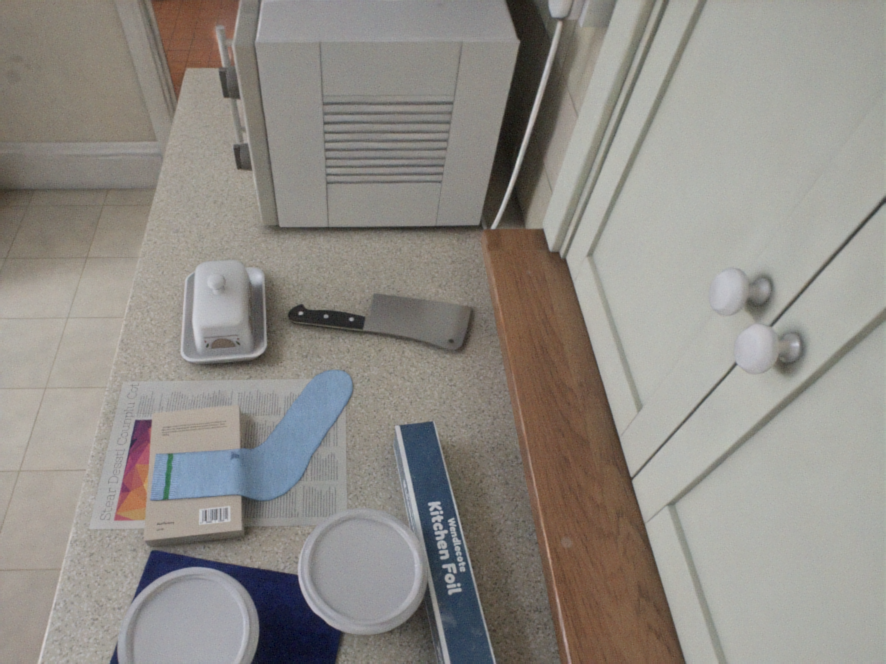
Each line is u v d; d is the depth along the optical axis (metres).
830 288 0.366
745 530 0.459
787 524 0.415
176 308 0.854
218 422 0.726
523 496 0.701
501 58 0.721
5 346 1.972
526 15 0.929
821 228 0.372
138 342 0.820
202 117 1.109
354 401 0.771
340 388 0.778
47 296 2.094
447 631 0.571
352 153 0.824
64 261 2.188
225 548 0.664
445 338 0.817
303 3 0.749
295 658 0.598
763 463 0.438
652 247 0.593
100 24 1.919
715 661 0.487
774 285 0.414
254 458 0.712
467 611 0.582
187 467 0.690
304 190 0.873
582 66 0.713
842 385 0.367
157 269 0.896
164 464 0.692
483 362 0.807
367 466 0.720
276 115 0.775
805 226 0.385
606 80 0.631
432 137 0.807
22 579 1.557
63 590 0.637
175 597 0.561
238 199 0.984
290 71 0.728
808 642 0.398
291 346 0.819
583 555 0.586
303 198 0.885
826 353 0.370
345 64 0.723
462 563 0.608
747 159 0.451
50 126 2.207
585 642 0.542
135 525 0.676
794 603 0.410
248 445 0.734
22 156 2.287
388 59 0.719
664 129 0.568
